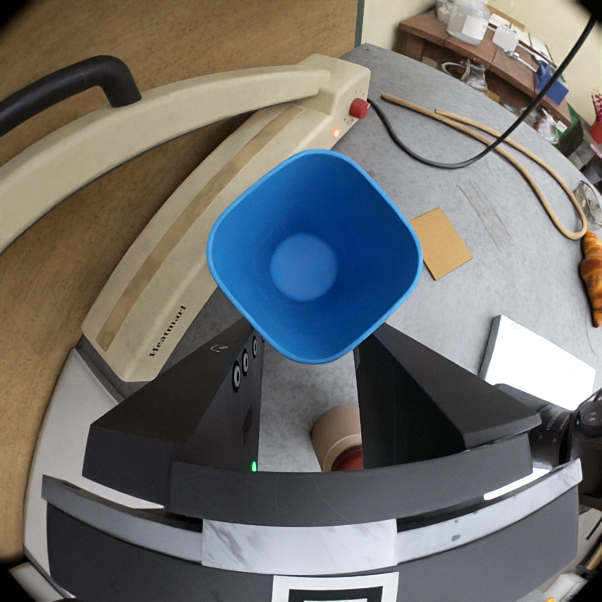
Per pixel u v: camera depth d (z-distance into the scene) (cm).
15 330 16.8
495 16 65.9
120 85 8.9
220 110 15.4
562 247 26.8
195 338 26.2
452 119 32.5
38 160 7.1
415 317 25.7
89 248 22.7
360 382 10.8
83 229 20.8
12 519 15.2
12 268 14.5
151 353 21.4
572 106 101.8
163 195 28.6
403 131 31.7
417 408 5.2
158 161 24.7
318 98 23.9
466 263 26.8
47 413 22.5
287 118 24.7
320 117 24.9
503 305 25.4
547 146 31.7
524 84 43.4
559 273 25.9
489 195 28.9
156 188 26.9
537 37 74.6
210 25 16.6
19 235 8.5
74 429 22.1
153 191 26.8
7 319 15.5
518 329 23.1
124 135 10.7
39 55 6.3
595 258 22.4
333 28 30.0
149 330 20.3
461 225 27.9
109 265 26.6
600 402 12.2
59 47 7.3
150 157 23.4
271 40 24.1
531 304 25.2
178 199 23.1
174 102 12.0
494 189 29.1
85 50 9.4
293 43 27.2
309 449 23.2
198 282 22.6
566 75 82.9
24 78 6.6
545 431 16.7
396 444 6.2
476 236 27.5
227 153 24.1
